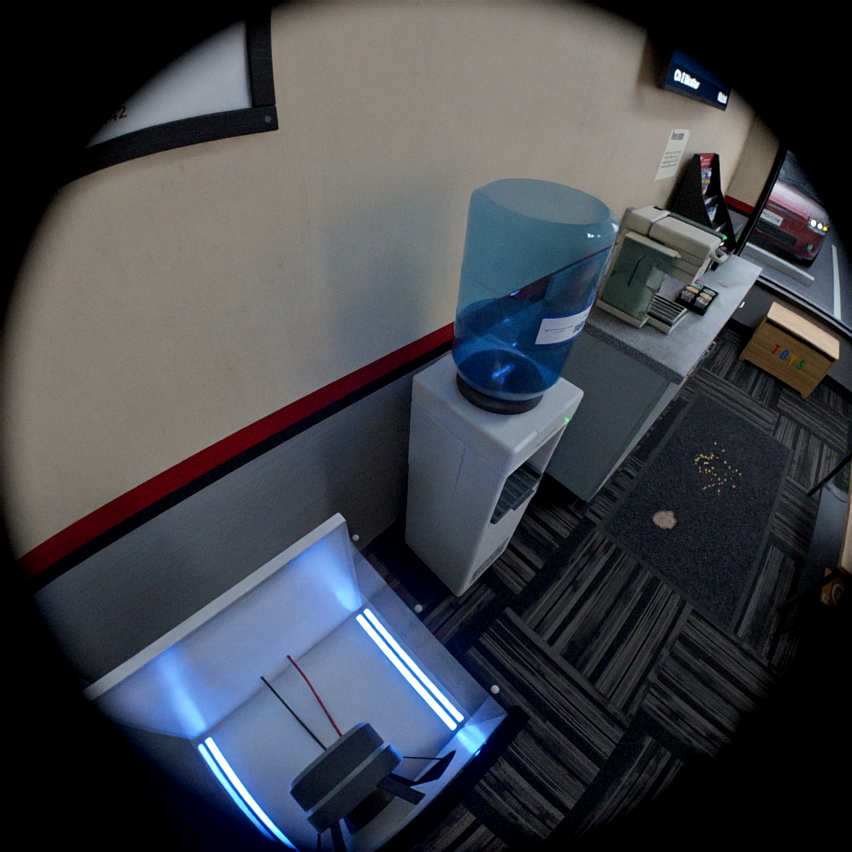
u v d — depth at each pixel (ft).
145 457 2.063
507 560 5.442
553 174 3.284
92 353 1.567
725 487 6.609
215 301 1.877
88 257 1.351
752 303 9.849
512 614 4.941
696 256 3.716
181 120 1.280
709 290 4.989
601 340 4.331
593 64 2.741
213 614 1.482
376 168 2.078
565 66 2.558
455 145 2.359
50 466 1.660
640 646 4.735
